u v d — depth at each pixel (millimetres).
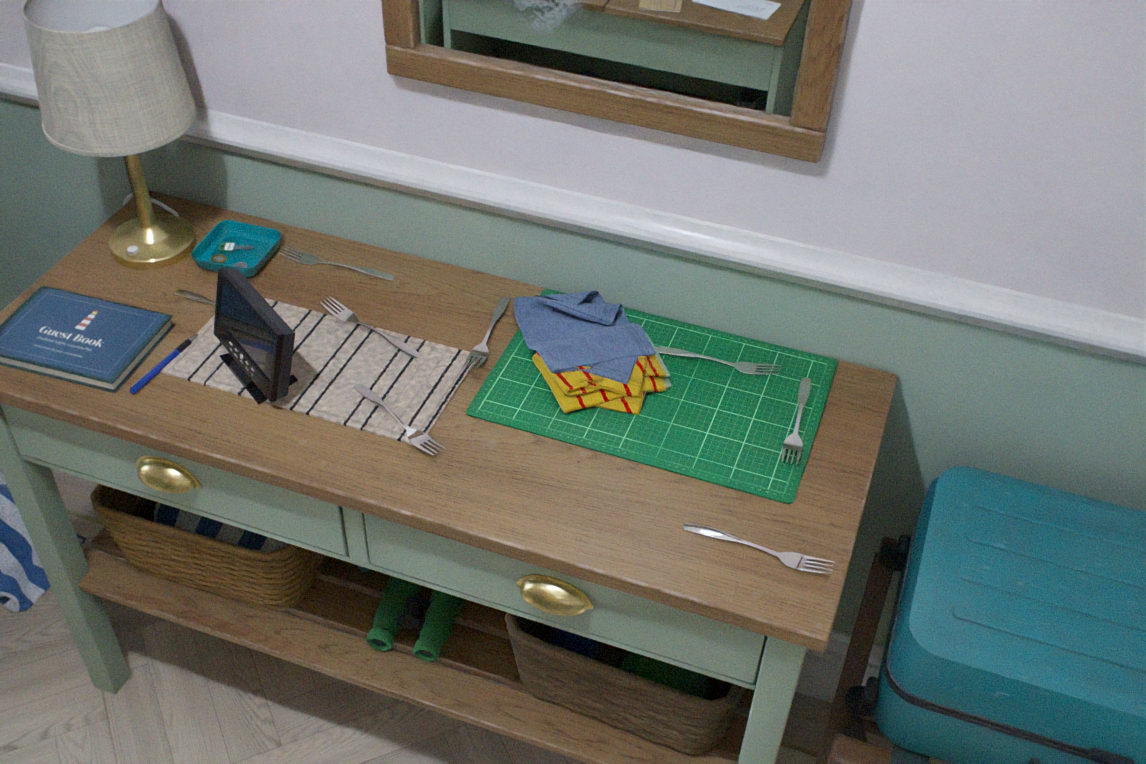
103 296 1806
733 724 1858
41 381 1666
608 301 1830
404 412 1634
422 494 1531
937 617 1504
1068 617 1509
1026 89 1401
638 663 1838
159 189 2012
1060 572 1561
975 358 1666
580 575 1466
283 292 1824
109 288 1820
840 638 2140
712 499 1538
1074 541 1600
